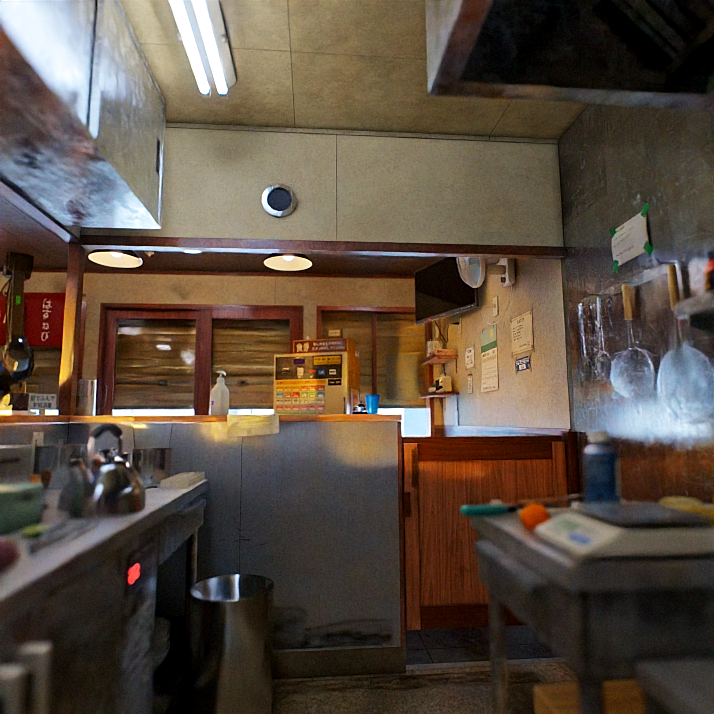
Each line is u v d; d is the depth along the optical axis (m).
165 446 2.098
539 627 0.906
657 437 1.719
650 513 0.872
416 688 1.947
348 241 2.269
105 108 1.509
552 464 2.243
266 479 2.118
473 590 2.150
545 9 1.462
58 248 3.895
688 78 1.475
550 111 2.200
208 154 2.267
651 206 1.754
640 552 0.810
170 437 1.926
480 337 3.538
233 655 1.619
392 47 1.817
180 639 2.013
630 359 1.867
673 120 1.648
